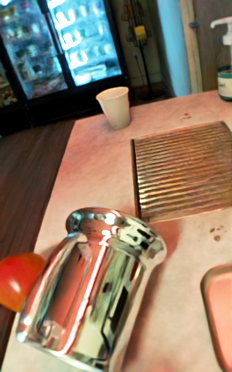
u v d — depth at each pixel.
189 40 1.607
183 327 0.236
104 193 0.434
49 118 3.305
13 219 2.010
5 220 2.027
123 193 0.421
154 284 0.282
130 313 0.205
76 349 0.169
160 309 0.257
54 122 3.496
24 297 0.251
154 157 0.485
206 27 1.337
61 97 3.121
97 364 0.168
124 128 0.609
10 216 2.052
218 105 0.589
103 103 0.571
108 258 0.215
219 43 1.208
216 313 0.237
